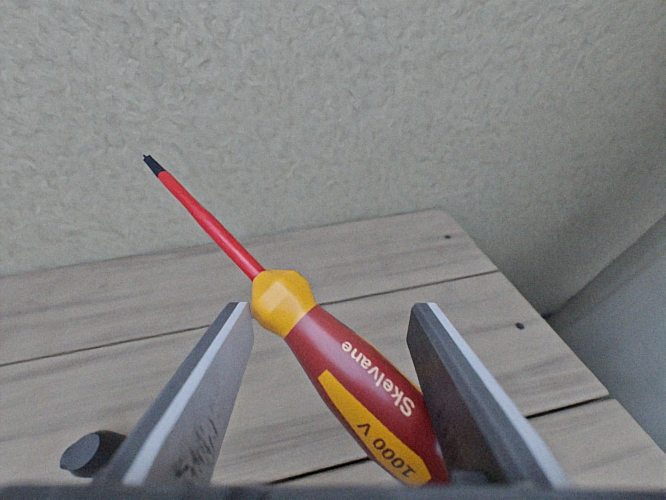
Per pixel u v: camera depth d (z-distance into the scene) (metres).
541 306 0.779
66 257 0.342
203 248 0.354
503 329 0.247
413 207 0.397
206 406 0.063
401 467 0.074
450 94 0.289
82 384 0.228
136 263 0.339
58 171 0.268
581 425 0.189
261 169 0.308
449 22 0.242
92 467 0.167
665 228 0.334
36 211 0.292
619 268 0.389
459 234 0.349
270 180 0.320
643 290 0.330
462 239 0.342
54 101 0.228
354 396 0.078
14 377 0.236
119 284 0.313
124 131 0.254
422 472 0.072
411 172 0.352
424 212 0.390
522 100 0.310
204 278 0.313
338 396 0.080
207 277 0.314
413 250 0.331
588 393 0.204
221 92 0.247
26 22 0.193
